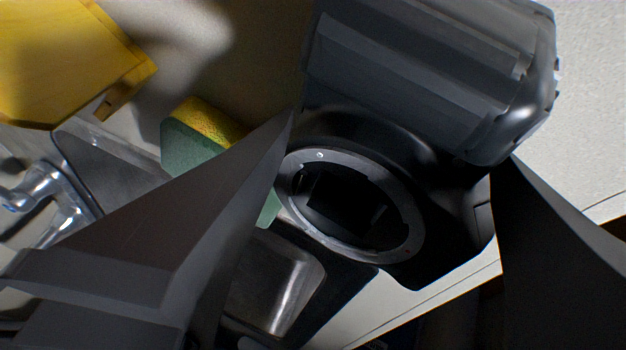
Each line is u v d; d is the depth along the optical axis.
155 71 0.216
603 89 0.123
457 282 0.261
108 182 0.521
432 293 0.290
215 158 0.082
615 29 0.110
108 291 0.052
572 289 0.082
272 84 0.188
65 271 0.053
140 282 0.053
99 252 0.055
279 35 0.163
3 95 0.145
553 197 0.094
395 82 0.087
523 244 0.099
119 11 0.196
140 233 0.060
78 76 0.174
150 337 0.064
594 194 0.155
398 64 0.085
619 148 0.136
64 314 0.065
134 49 0.209
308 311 0.473
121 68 0.197
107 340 0.063
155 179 0.637
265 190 0.104
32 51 0.161
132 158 0.336
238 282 0.764
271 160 0.098
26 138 0.428
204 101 0.222
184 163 0.233
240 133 0.220
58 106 0.160
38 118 0.152
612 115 0.128
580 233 0.082
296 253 0.779
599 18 0.110
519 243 0.101
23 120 0.147
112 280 0.053
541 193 0.095
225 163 0.081
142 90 0.246
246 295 0.752
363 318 0.407
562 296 0.085
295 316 0.595
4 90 0.146
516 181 0.105
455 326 1.672
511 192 0.107
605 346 0.076
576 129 0.136
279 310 0.741
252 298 0.751
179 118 0.210
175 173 0.251
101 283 0.053
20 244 0.611
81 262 0.054
